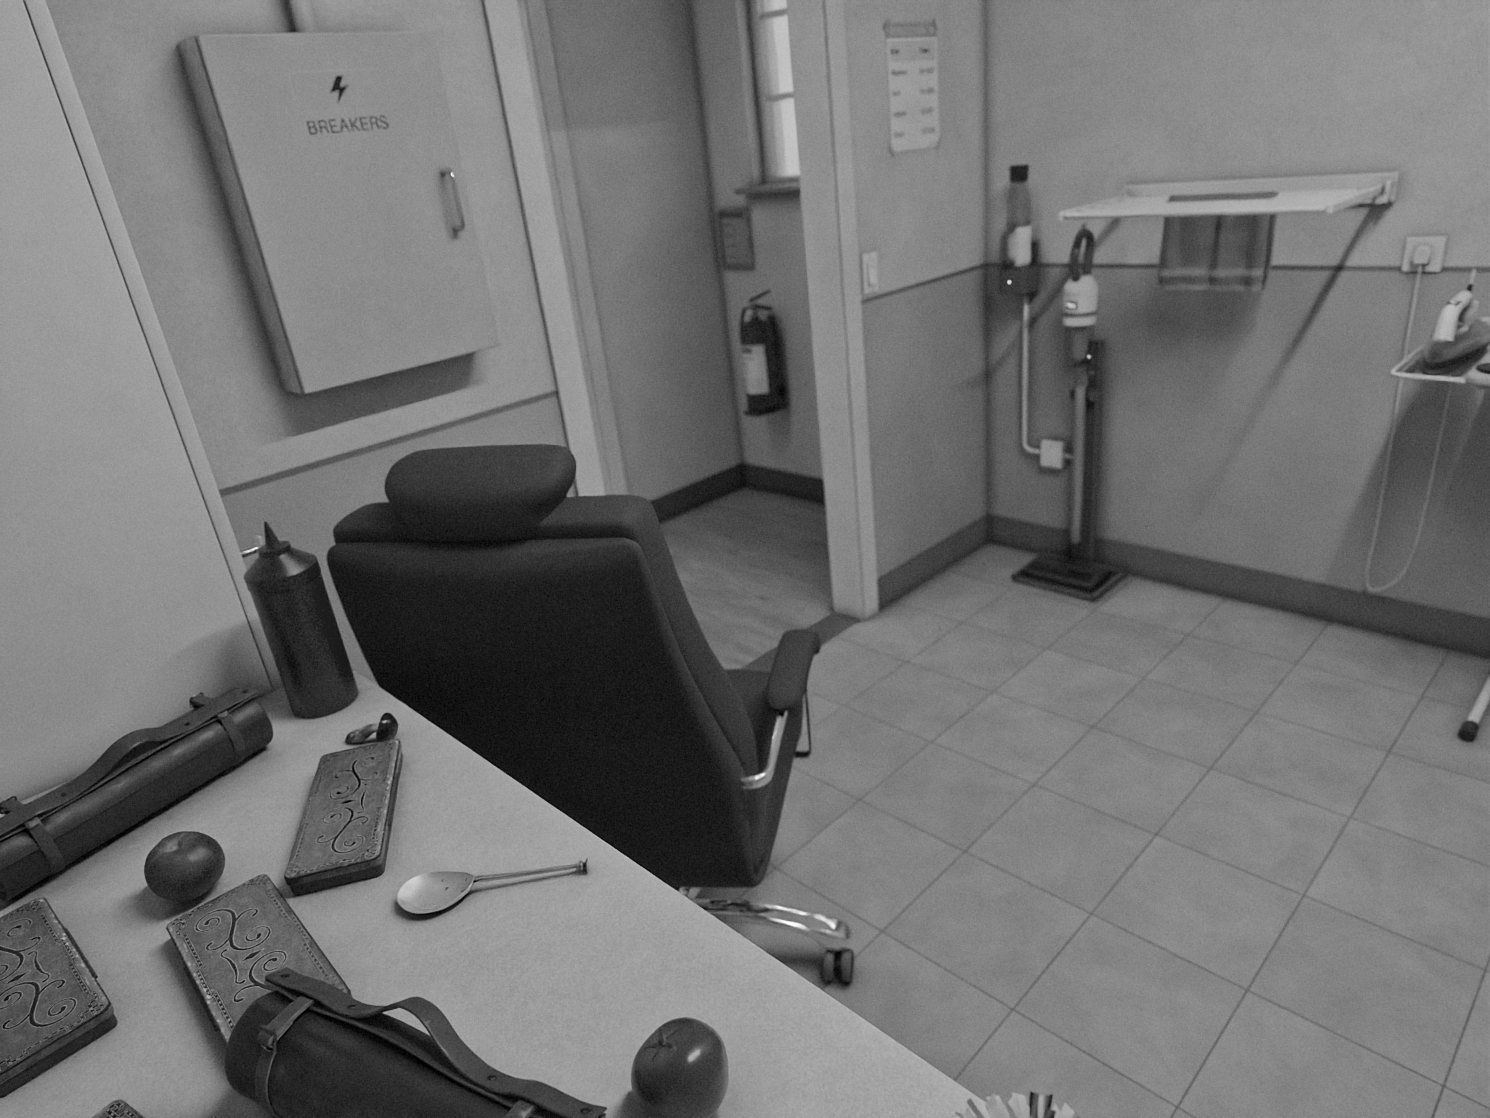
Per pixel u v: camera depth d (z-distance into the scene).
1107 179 2.849
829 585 3.446
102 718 1.092
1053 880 2.023
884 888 2.054
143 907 0.866
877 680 2.824
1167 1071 1.601
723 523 4.116
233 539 1.151
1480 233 2.282
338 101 1.598
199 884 0.847
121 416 1.040
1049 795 2.273
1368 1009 1.666
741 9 3.592
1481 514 2.488
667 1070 0.595
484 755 1.377
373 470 1.882
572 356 2.137
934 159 2.910
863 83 2.619
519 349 2.052
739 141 3.797
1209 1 2.501
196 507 1.113
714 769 1.343
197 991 0.748
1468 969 1.717
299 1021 0.632
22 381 0.973
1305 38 2.385
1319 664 2.655
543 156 1.991
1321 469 2.722
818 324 2.840
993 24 2.921
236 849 0.929
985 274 3.240
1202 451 2.944
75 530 1.033
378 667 1.286
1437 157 2.287
